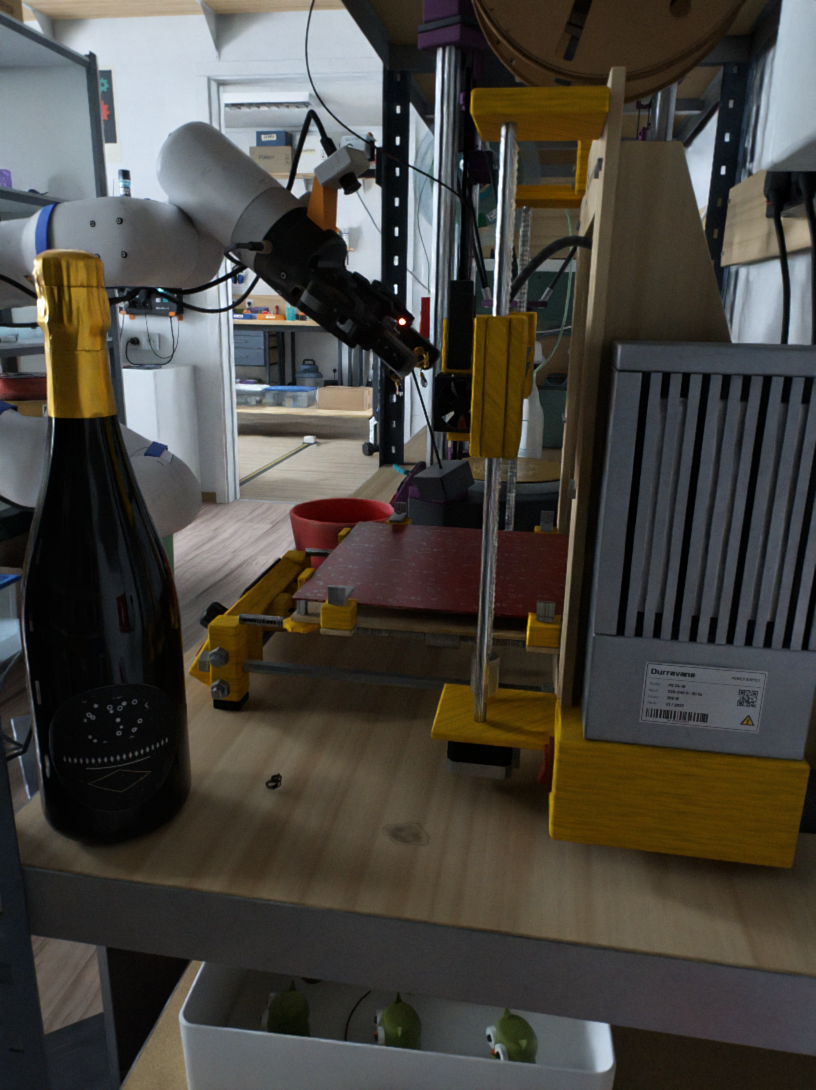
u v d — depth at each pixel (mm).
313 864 450
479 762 513
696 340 418
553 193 685
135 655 433
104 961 954
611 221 398
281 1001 656
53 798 452
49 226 712
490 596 470
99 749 437
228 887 431
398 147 1418
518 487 1063
